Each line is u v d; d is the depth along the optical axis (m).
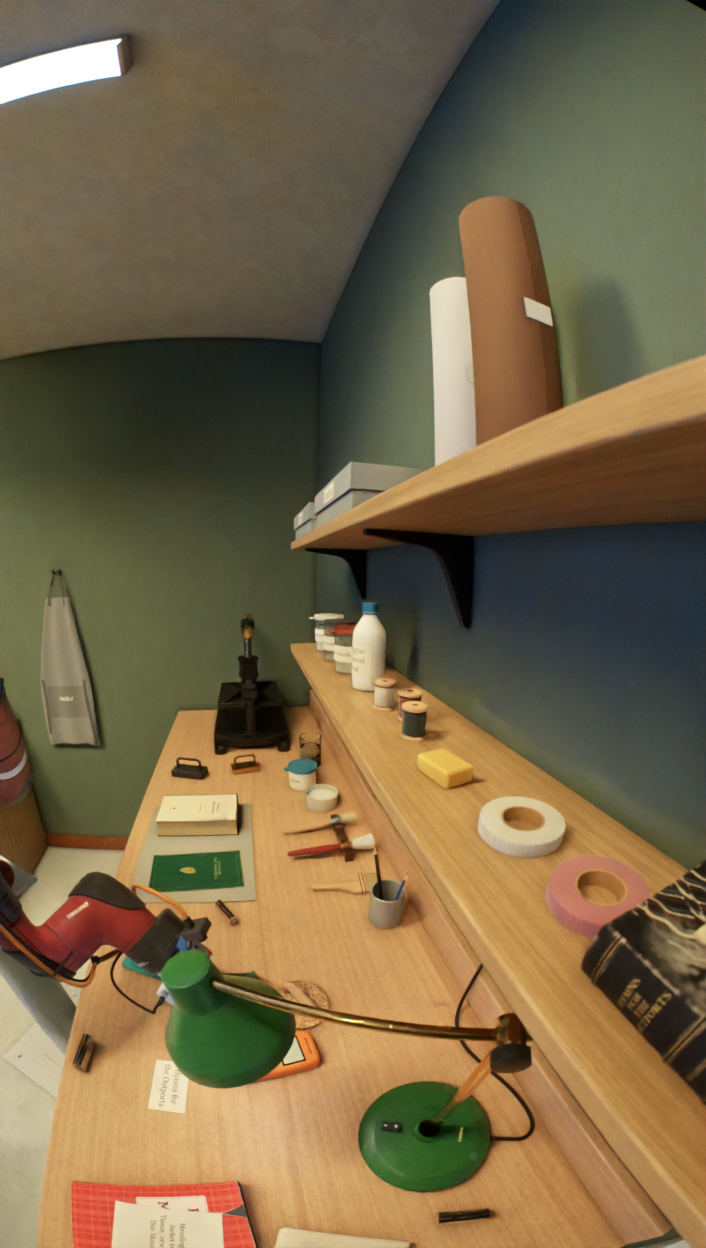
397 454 0.915
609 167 0.191
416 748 0.542
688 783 0.263
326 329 1.677
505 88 0.234
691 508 0.215
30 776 0.682
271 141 0.559
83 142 0.405
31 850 1.684
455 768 0.437
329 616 1.156
